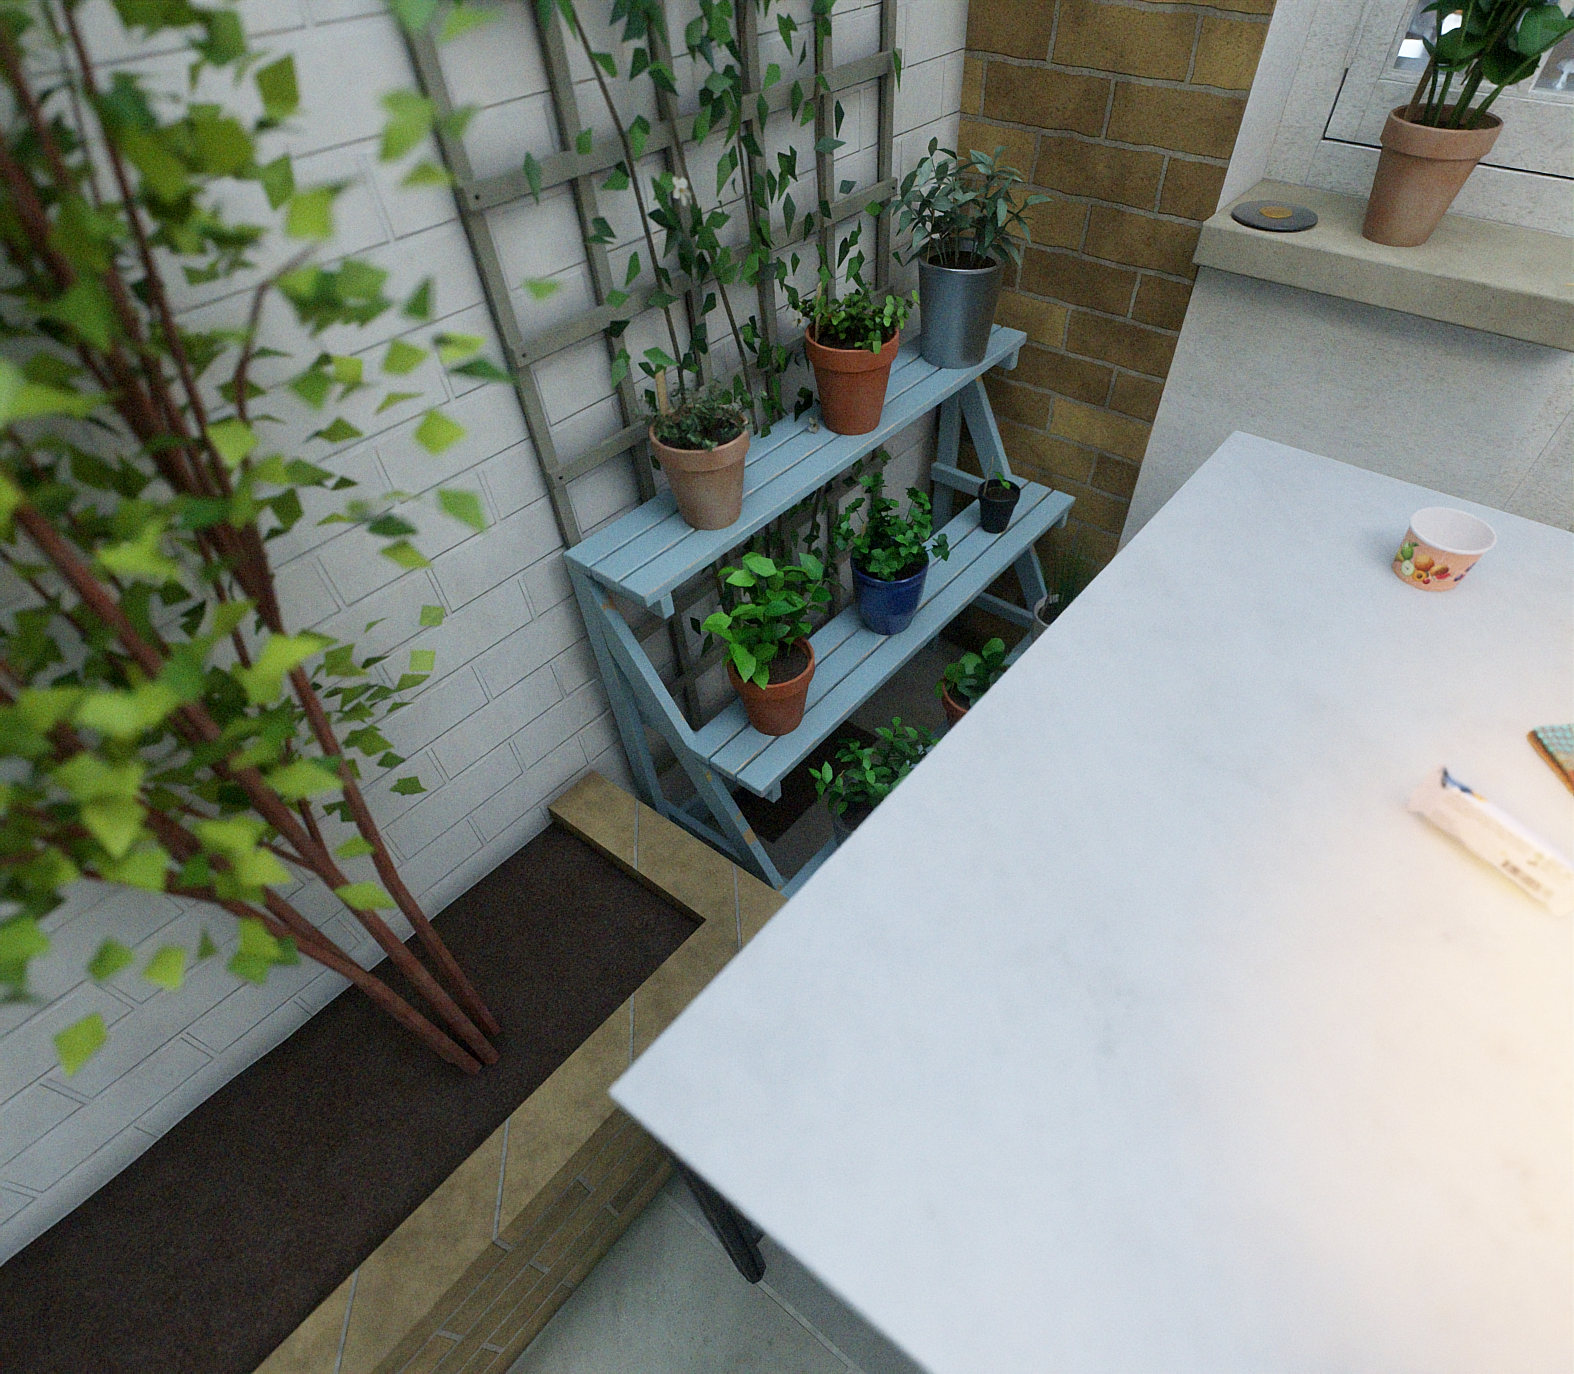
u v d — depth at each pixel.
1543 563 1.031
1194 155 1.214
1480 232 1.183
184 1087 1.081
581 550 1.093
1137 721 0.870
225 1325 0.955
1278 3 1.076
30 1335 0.952
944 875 0.753
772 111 1.078
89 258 0.418
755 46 0.997
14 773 0.770
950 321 1.337
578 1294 1.263
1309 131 1.268
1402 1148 0.604
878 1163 0.600
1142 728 0.864
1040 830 0.783
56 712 0.476
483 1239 0.976
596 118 0.904
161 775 0.750
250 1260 0.996
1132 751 0.844
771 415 1.261
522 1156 1.034
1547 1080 0.633
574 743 1.358
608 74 0.813
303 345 0.789
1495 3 0.972
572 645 1.250
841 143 1.088
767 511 1.146
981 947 0.708
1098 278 1.398
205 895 0.676
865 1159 0.602
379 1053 1.155
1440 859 0.759
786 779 1.885
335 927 1.151
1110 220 1.332
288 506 0.698
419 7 0.374
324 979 1.180
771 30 1.021
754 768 1.208
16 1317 0.962
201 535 0.678
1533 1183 0.588
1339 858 0.761
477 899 1.310
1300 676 0.910
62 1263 0.997
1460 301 1.103
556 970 1.234
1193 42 1.135
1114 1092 0.630
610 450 1.101
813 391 1.410
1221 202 1.251
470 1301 1.004
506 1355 1.174
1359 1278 0.553
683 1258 1.292
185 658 0.450
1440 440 1.262
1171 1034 0.658
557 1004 1.201
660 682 1.195
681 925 1.279
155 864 0.462
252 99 0.678
